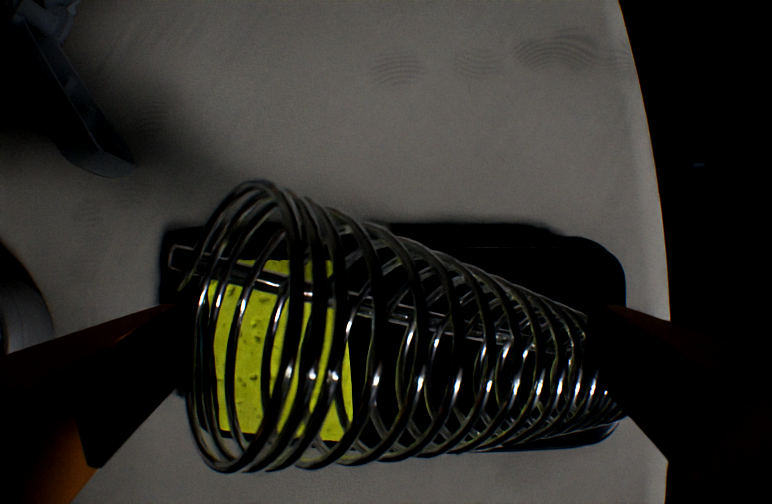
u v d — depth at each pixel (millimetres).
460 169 165
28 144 188
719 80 870
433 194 165
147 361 58
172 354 66
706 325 828
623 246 156
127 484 167
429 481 155
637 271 155
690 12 480
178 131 178
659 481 147
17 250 183
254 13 180
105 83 185
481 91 167
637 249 155
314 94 173
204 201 174
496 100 166
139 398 55
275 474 161
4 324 141
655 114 881
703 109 537
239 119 176
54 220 182
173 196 176
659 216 159
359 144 169
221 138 176
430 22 171
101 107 184
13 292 148
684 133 870
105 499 167
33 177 186
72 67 178
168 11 186
